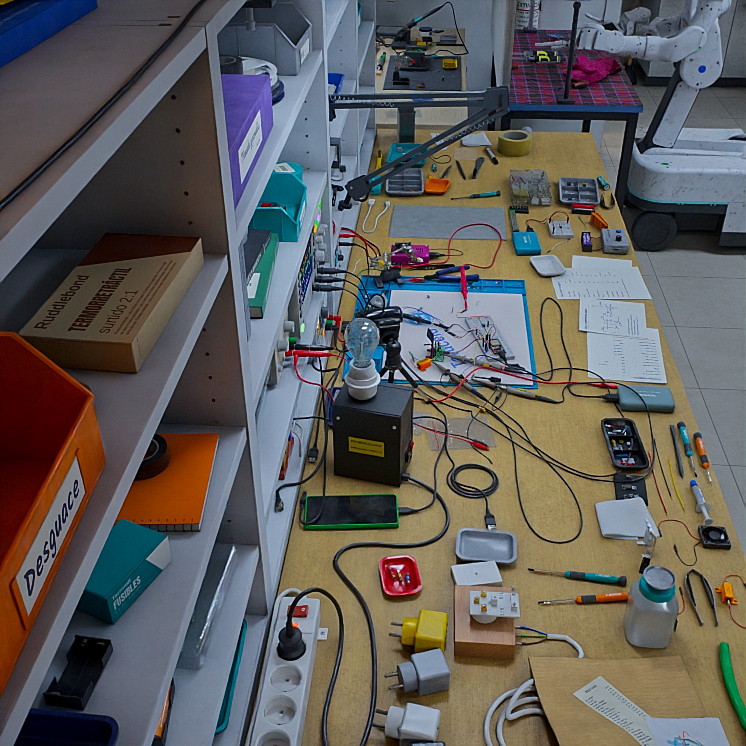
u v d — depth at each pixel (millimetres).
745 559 1354
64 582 558
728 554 1363
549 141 2842
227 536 1164
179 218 912
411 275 2110
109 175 891
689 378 3060
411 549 1376
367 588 1312
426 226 2328
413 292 2027
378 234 2295
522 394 1698
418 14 4408
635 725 1105
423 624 1204
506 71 3198
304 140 1685
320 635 1239
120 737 722
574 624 1255
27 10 759
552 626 1252
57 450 646
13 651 503
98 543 598
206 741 935
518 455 1560
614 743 1053
